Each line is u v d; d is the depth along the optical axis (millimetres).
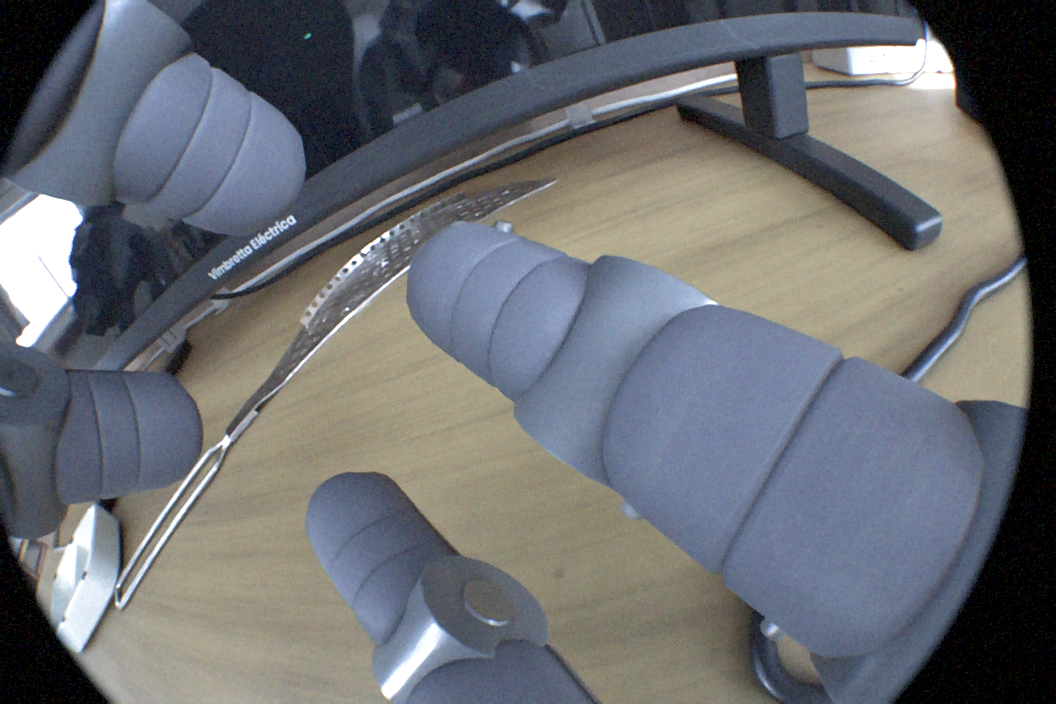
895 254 88
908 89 157
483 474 103
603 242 156
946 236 79
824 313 90
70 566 130
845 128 149
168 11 73
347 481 59
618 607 67
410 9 96
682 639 57
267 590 98
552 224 183
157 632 95
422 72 112
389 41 103
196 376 260
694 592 62
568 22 103
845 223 107
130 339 168
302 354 196
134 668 81
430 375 141
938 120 118
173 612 101
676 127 218
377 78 111
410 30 101
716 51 108
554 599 73
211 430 186
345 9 93
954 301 66
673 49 109
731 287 112
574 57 112
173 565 121
